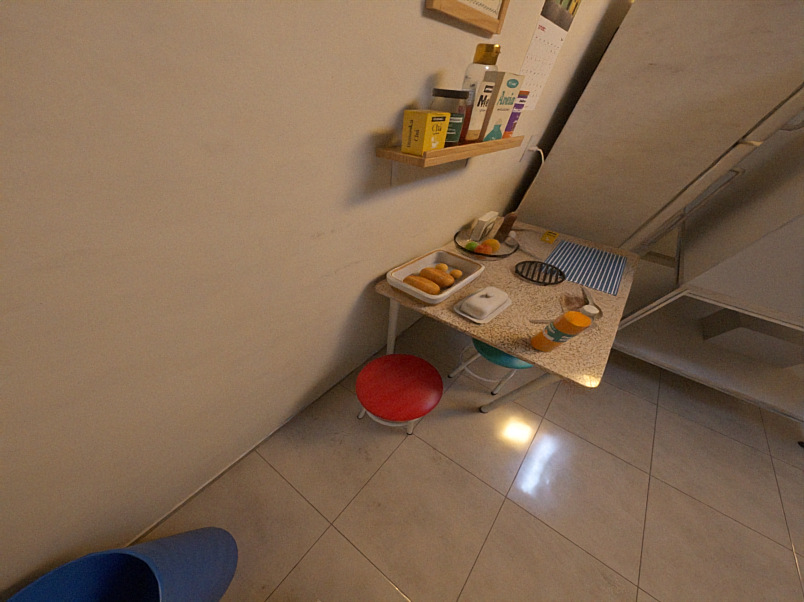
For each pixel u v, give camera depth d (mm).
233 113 304
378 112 447
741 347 1319
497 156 921
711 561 865
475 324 729
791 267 775
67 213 260
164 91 254
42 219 250
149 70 239
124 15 212
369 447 1061
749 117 795
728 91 783
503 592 779
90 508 561
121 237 303
